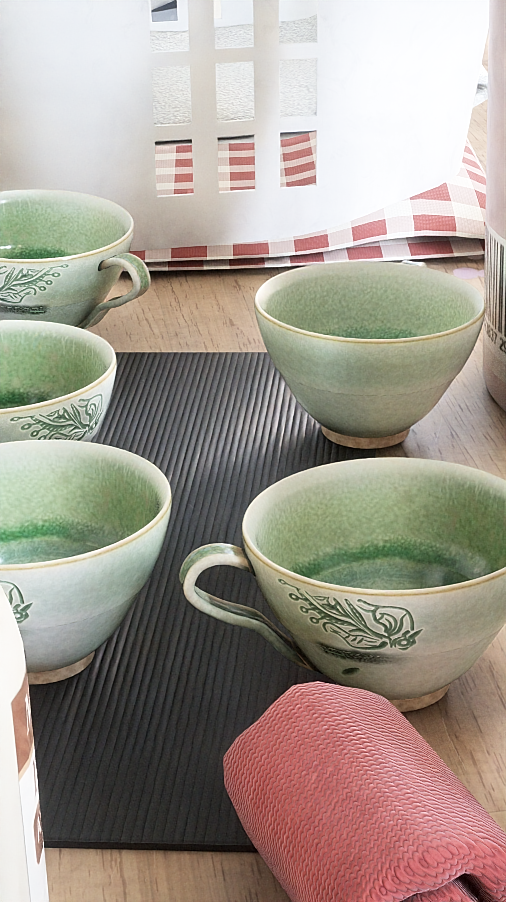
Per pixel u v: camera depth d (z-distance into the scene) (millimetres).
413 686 631
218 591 732
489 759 628
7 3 1001
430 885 499
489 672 677
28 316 937
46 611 632
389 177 1074
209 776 619
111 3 997
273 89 1033
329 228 1080
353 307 883
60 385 822
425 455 844
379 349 793
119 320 1010
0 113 1045
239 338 980
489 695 663
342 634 611
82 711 657
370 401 814
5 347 825
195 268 1066
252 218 1072
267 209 1070
